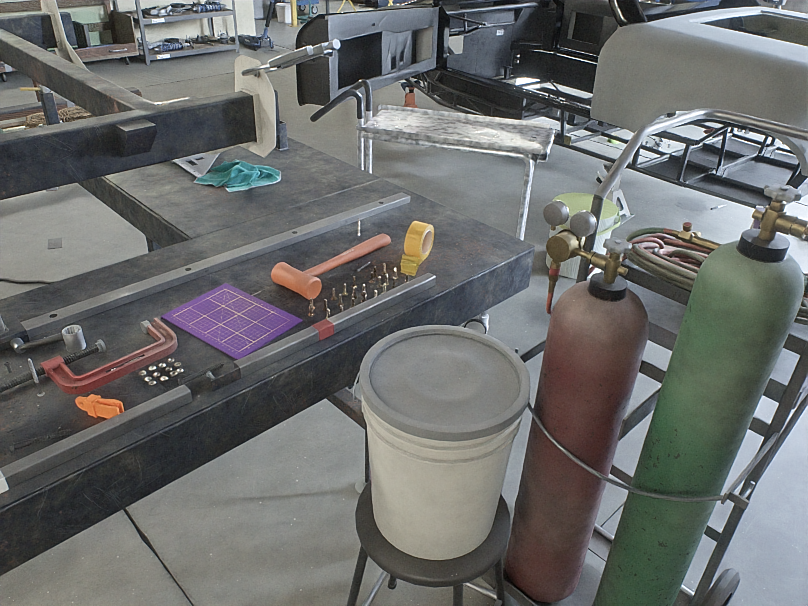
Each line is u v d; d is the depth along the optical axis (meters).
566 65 5.568
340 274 1.564
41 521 1.017
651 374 1.567
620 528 1.566
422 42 4.702
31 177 1.182
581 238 1.413
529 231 4.012
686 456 1.325
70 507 1.044
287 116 5.810
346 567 2.000
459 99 4.927
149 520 2.122
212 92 6.381
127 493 1.113
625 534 1.539
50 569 1.962
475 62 5.516
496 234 1.774
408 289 1.470
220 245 1.666
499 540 1.369
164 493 2.217
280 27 9.319
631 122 3.626
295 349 1.294
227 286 1.493
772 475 2.378
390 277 1.560
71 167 1.223
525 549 1.777
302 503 2.201
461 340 1.333
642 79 3.510
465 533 1.280
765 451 1.355
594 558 2.057
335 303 1.455
